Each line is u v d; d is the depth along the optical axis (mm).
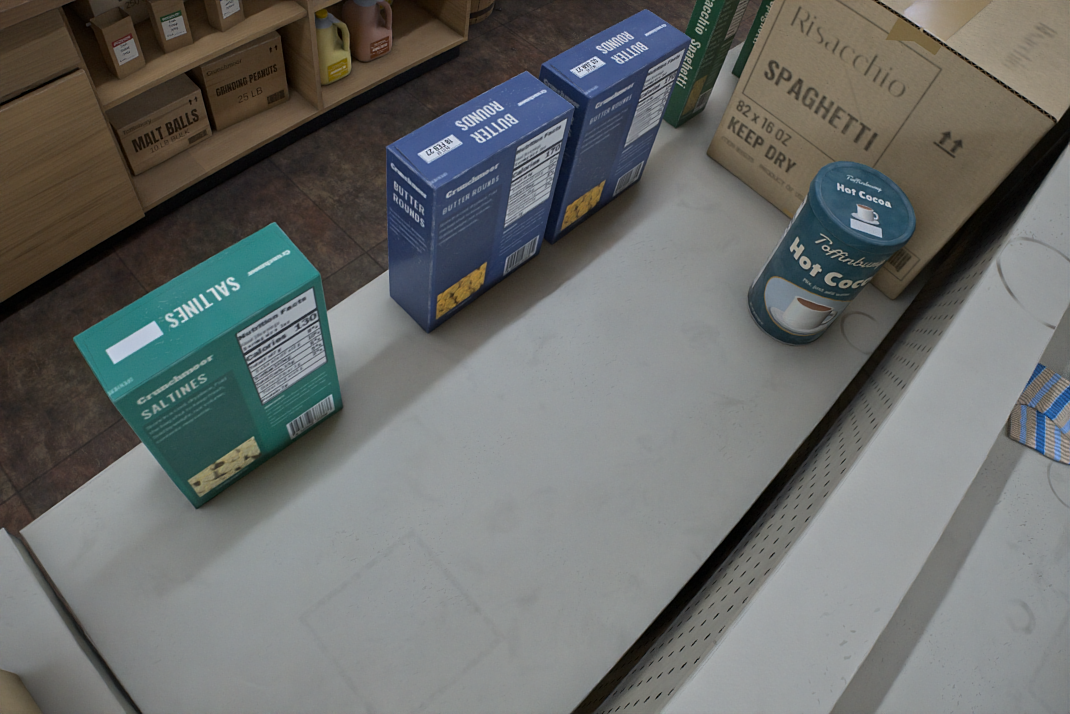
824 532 349
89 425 1900
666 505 658
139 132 2098
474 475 649
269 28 2053
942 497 368
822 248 648
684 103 882
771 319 751
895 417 389
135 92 1859
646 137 779
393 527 615
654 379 724
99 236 2061
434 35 2736
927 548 351
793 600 330
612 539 635
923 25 621
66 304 2076
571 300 759
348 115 2620
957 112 639
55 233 1929
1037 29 657
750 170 865
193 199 2336
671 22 3201
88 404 1930
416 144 562
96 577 557
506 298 750
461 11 2666
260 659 546
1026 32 650
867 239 613
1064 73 621
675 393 719
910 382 405
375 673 554
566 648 583
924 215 727
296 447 639
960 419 395
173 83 2160
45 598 525
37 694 491
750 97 802
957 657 616
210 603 562
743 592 470
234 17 2012
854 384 921
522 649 578
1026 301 451
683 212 846
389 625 574
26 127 1654
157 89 2140
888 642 617
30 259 1919
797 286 697
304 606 572
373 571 594
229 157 2291
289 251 495
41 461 1829
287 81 2488
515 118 592
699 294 786
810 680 311
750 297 779
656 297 776
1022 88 594
